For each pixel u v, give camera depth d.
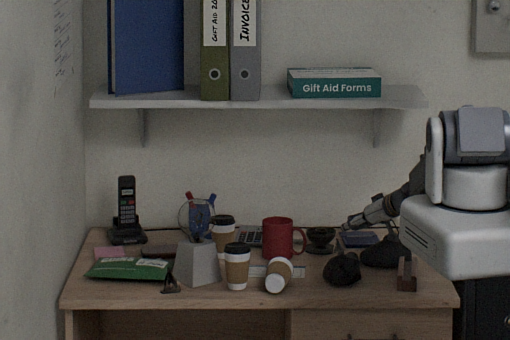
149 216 3.490
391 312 2.949
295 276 3.064
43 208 2.769
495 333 3.129
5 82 2.337
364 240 3.328
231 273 2.954
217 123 3.463
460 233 2.177
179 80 3.338
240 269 2.949
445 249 2.174
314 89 3.241
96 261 3.177
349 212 3.503
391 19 3.440
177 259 3.032
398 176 3.494
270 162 3.480
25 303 2.550
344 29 3.440
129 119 3.455
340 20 3.436
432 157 2.316
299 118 3.467
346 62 3.451
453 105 3.473
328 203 3.498
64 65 3.070
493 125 2.288
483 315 3.123
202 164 3.476
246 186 3.487
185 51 3.436
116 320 3.462
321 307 2.912
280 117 3.465
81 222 3.394
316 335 2.951
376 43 3.447
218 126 3.464
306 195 3.494
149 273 3.011
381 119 3.473
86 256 3.218
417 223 2.294
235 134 3.468
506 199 2.341
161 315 3.463
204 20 3.172
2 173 2.310
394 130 3.478
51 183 2.880
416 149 3.486
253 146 3.473
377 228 3.484
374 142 3.439
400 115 3.473
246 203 3.492
